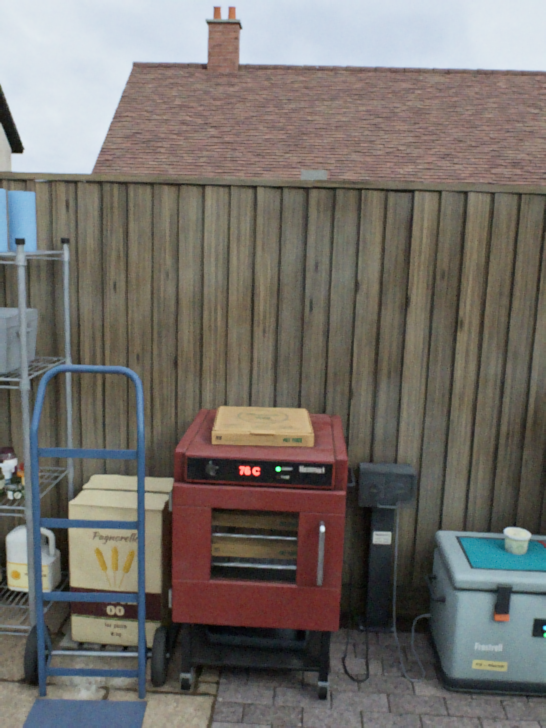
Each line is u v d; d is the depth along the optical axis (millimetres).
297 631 2582
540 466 2783
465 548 2562
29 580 2449
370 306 2705
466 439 2779
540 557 2505
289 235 2671
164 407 2822
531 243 2628
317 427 2524
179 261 2709
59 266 2741
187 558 2240
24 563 2713
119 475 2812
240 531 2443
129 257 2717
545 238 2616
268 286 2713
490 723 2303
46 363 2619
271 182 2632
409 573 2897
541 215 2611
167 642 2469
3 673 2481
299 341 2749
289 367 2765
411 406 2765
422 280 2676
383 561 2801
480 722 2314
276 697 2404
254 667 2381
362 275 2681
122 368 2227
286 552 2340
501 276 2656
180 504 2208
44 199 2702
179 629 2800
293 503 2186
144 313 2759
